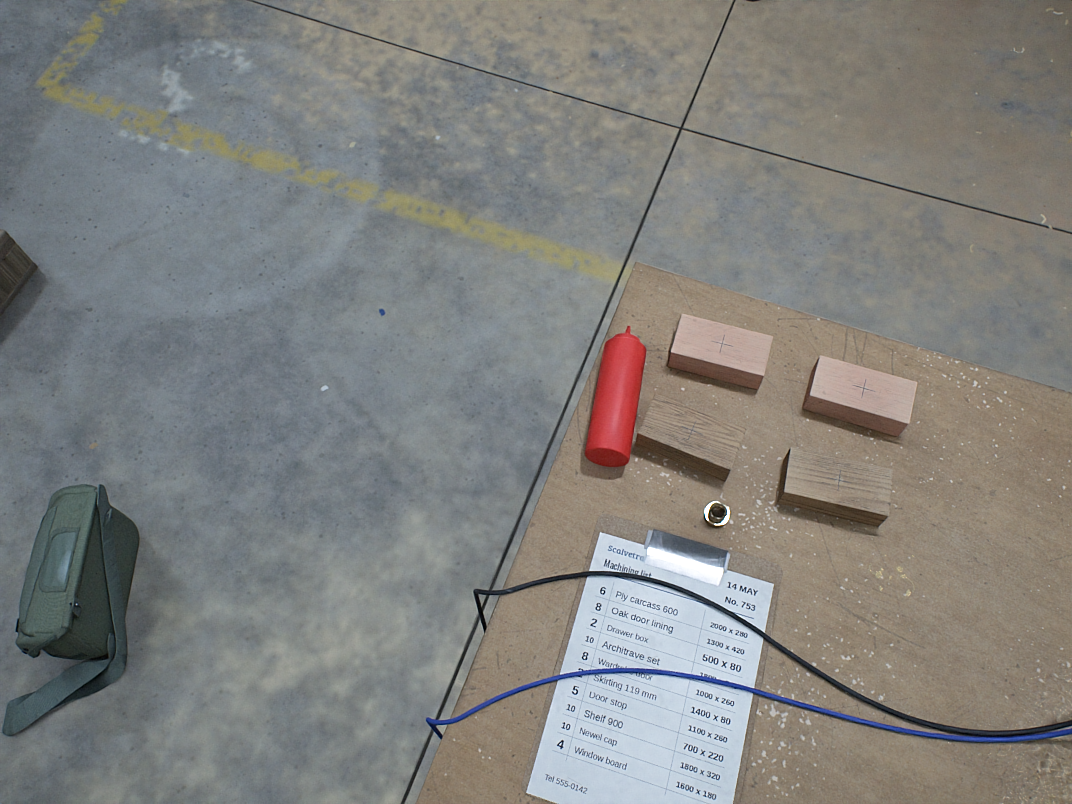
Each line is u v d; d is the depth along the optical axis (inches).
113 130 98.83
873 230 92.67
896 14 105.09
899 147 97.10
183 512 80.50
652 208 94.17
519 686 40.87
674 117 99.22
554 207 94.33
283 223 93.66
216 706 73.57
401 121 99.30
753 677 40.80
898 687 40.80
